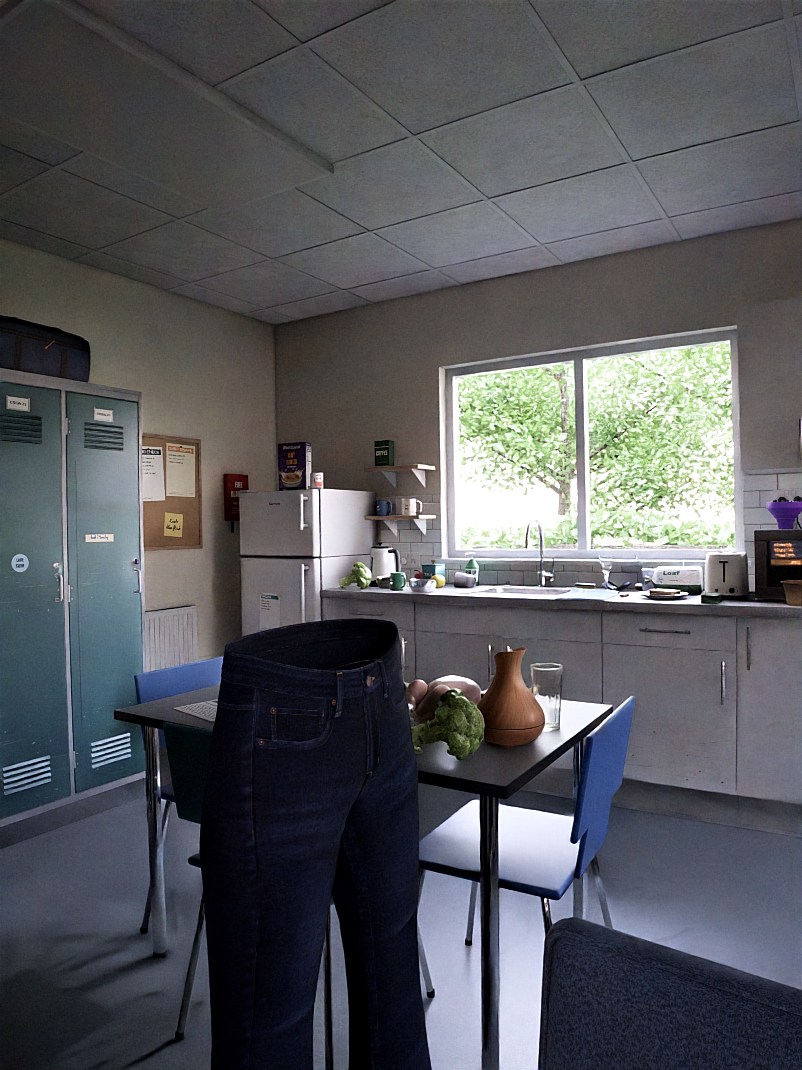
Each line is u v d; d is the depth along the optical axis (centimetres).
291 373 475.6
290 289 411.4
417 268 381.5
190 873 256.5
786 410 292.4
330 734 107.0
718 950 201.3
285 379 478.4
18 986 188.0
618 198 299.4
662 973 54.2
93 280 366.4
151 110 221.7
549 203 304.3
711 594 289.6
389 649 123.5
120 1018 176.1
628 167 272.3
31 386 286.3
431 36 195.8
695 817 295.1
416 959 134.4
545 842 176.5
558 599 314.2
